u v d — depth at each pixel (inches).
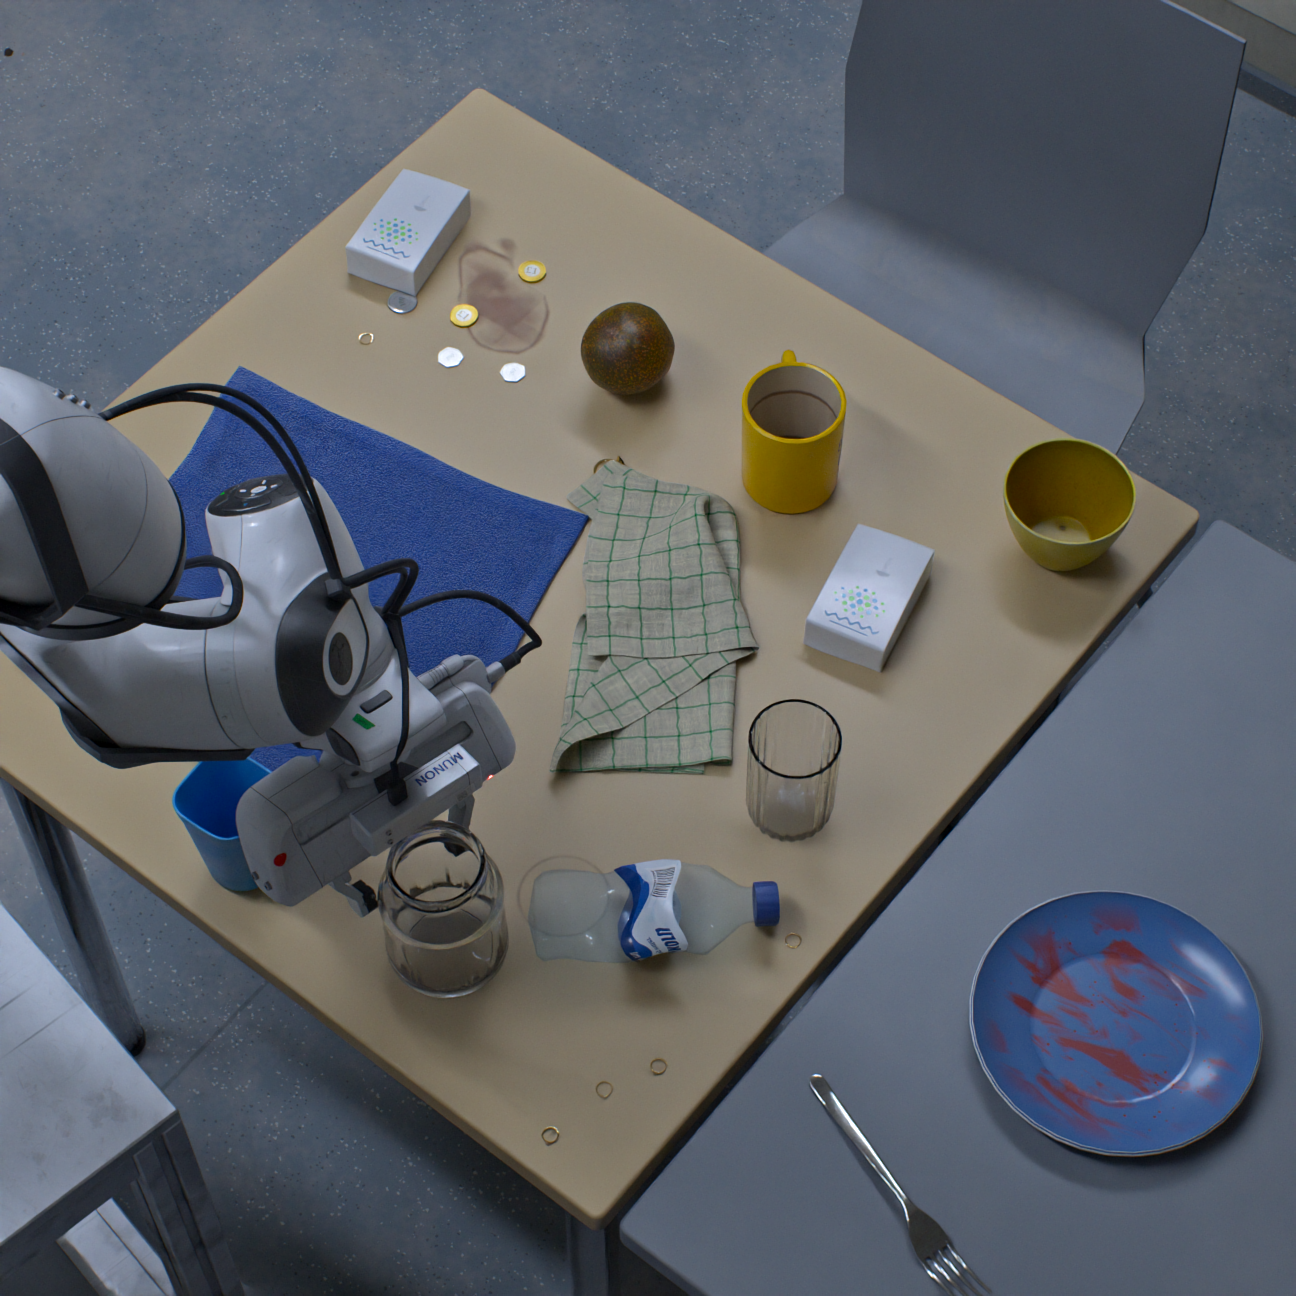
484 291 89.01
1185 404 123.01
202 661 64.78
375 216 89.09
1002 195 101.52
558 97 133.68
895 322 103.41
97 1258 94.73
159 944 108.06
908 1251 70.88
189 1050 105.52
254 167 131.15
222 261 127.85
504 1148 72.51
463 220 90.35
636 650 80.82
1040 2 95.43
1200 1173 72.05
